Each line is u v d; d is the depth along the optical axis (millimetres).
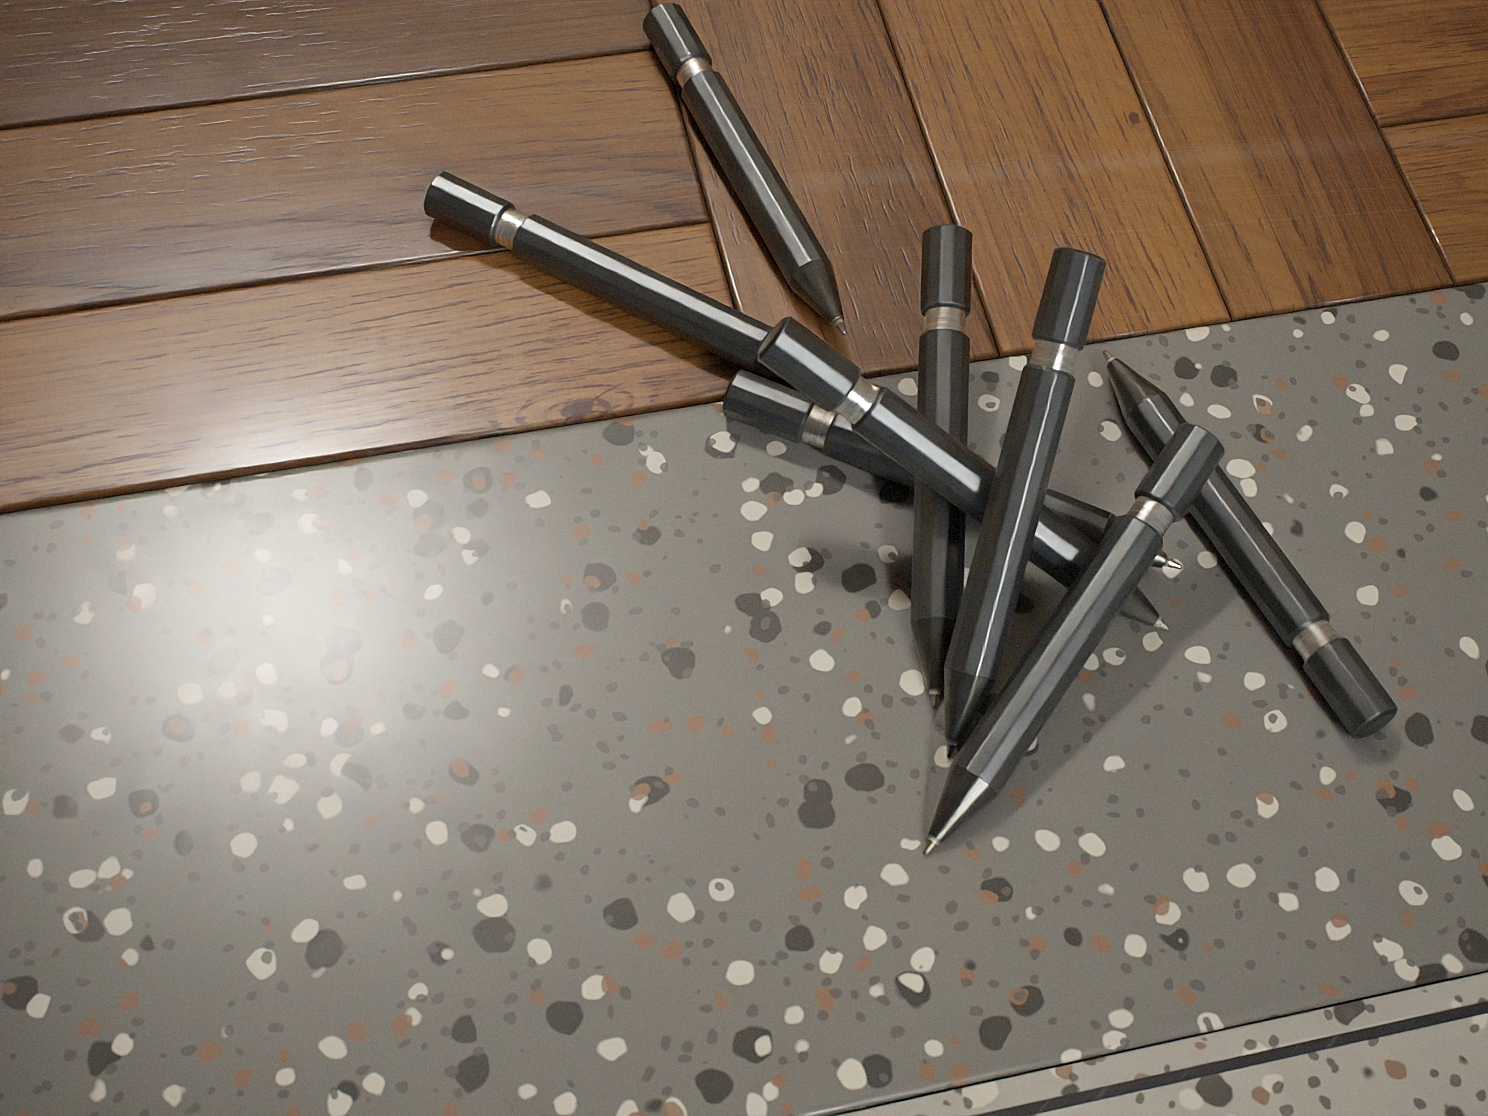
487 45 636
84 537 538
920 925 500
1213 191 625
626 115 626
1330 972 501
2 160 600
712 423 570
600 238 601
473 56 633
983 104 637
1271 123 641
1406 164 636
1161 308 601
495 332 581
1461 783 529
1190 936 503
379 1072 473
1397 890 513
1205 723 533
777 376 573
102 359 567
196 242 590
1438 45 663
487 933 491
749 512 556
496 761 514
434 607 535
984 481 525
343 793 507
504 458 559
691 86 617
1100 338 595
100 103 613
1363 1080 487
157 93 617
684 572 545
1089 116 638
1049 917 503
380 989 483
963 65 645
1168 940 502
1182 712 534
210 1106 466
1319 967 501
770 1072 479
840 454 558
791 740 522
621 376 576
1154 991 495
